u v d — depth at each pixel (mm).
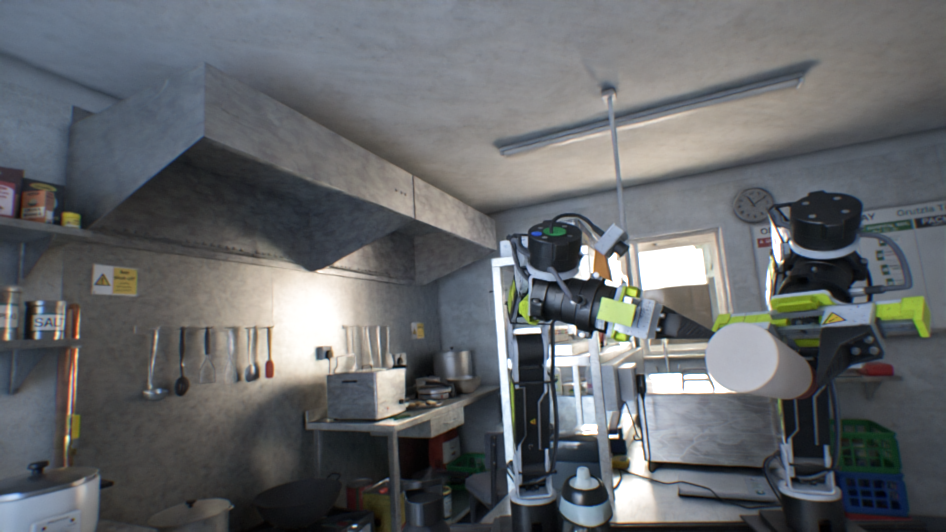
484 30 1628
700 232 3351
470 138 2508
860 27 1756
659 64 1915
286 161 1661
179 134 1422
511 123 2362
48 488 1146
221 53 1658
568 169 3094
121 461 1760
